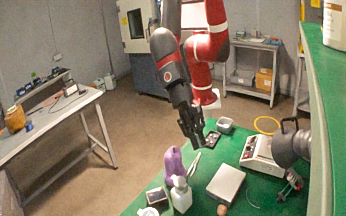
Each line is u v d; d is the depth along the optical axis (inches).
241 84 105.39
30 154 90.45
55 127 50.03
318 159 2.31
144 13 93.40
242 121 88.66
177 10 27.18
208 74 44.00
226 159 27.90
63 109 53.55
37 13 98.24
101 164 78.04
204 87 44.64
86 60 143.47
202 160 28.72
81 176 72.58
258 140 26.94
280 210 18.43
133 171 72.45
